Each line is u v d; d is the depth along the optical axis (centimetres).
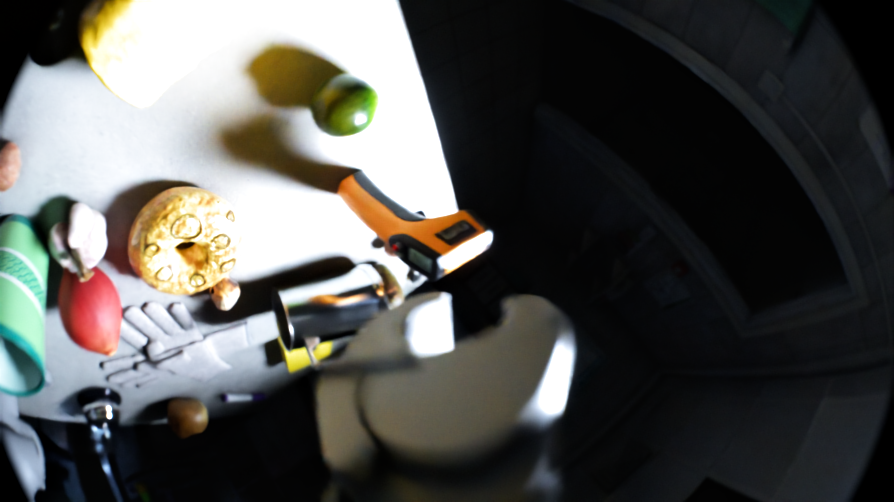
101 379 17.6
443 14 82.5
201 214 16.6
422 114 28.0
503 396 6.7
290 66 15.6
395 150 30.1
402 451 5.3
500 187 239.2
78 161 6.9
